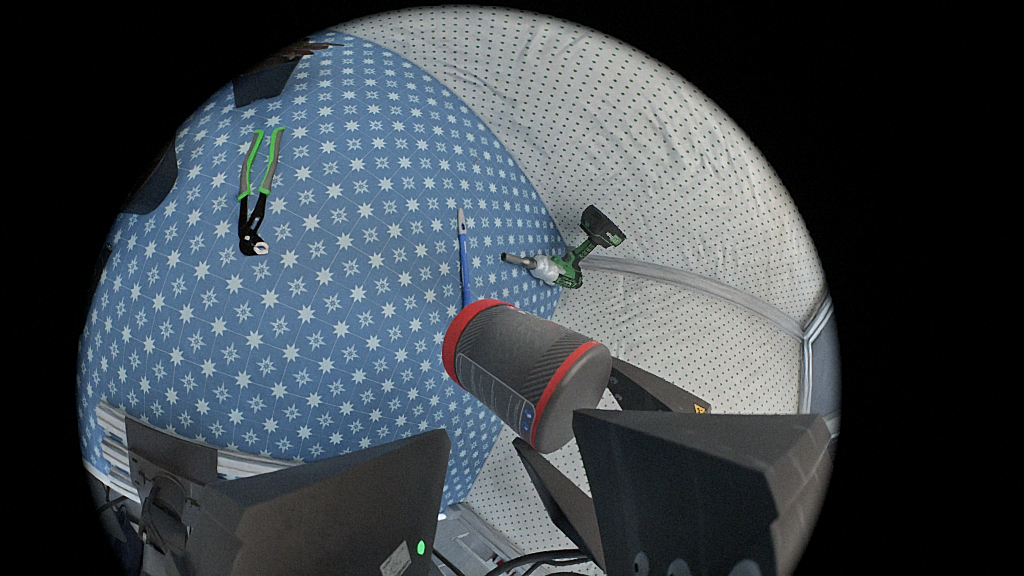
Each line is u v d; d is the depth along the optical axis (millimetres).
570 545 494
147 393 120
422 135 256
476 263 450
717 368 351
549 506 141
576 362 99
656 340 485
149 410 125
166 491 115
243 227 167
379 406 420
